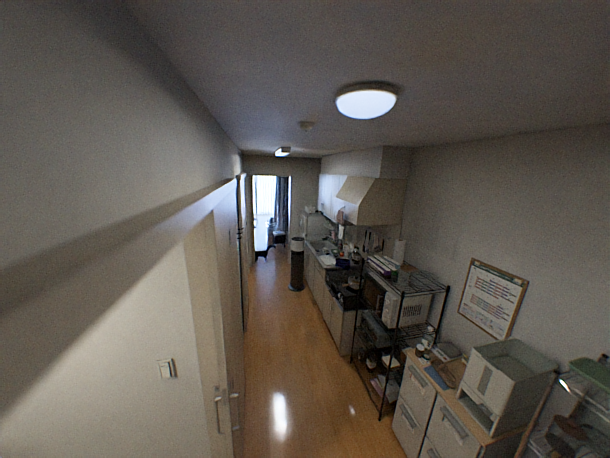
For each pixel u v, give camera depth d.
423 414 1.382
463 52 0.417
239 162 2.880
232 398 1.098
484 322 1.371
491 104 0.709
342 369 2.280
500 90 0.591
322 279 2.954
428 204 1.811
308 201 4.517
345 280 2.588
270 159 4.108
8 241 0.160
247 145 2.340
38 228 0.183
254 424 1.753
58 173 0.204
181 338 1.009
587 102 0.644
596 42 0.362
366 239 2.838
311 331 2.808
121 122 0.306
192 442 1.194
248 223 4.335
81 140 0.233
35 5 0.182
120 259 0.205
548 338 1.068
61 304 0.140
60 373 0.915
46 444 0.987
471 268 1.450
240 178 2.213
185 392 1.094
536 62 0.438
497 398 0.990
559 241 1.023
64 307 0.142
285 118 1.030
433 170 1.751
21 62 0.171
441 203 1.684
